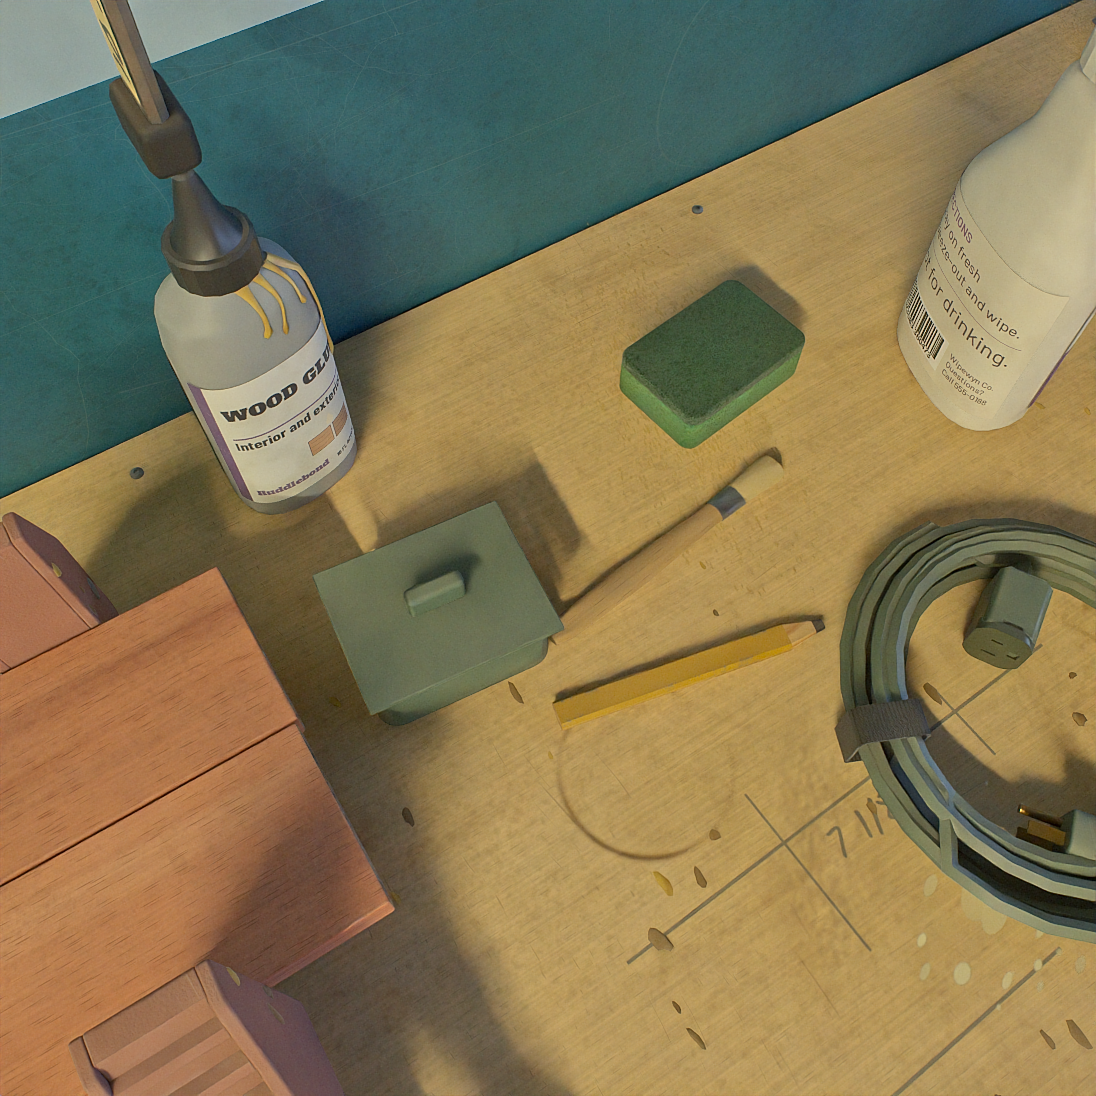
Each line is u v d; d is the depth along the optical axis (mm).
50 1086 385
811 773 510
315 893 418
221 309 450
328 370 521
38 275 497
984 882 459
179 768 443
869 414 615
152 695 459
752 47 648
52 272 500
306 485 567
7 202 461
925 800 476
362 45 497
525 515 582
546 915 478
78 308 524
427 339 643
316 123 517
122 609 554
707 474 594
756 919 477
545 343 641
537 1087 444
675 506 584
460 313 653
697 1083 444
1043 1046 451
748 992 462
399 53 512
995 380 564
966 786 506
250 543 573
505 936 473
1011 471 595
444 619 500
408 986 463
